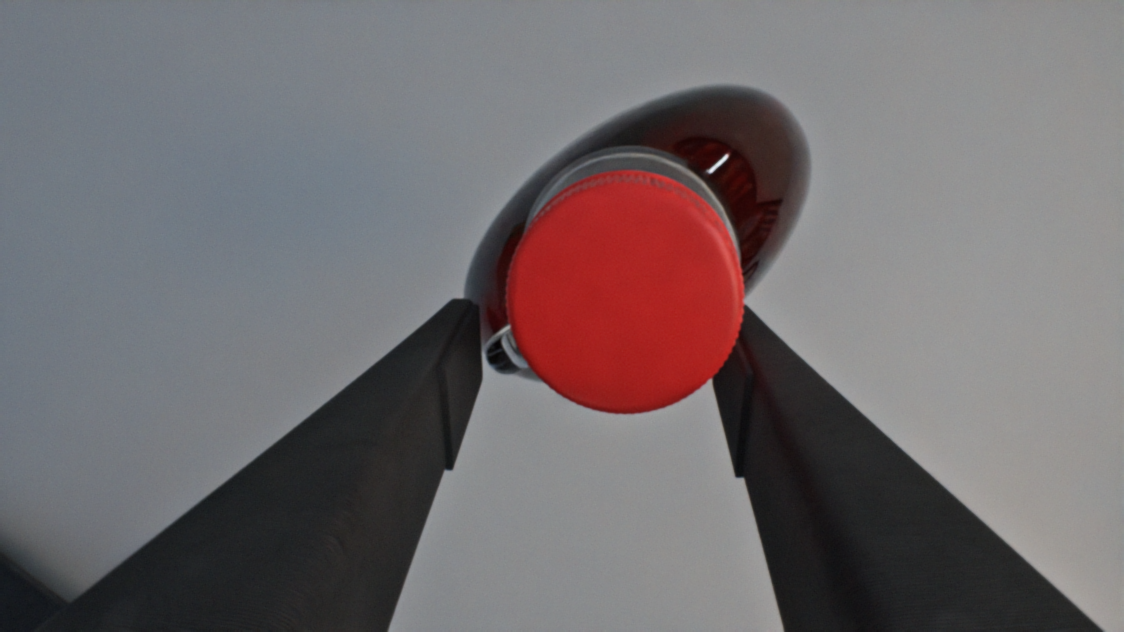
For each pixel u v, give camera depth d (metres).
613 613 0.407
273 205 0.448
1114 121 0.462
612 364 0.085
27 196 0.449
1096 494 0.418
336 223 0.446
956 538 0.056
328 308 0.437
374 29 0.469
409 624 0.405
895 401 0.428
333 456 0.069
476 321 0.113
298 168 0.452
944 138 0.458
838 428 0.074
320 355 0.432
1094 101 0.464
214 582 0.051
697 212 0.082
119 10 0.473
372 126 0.457
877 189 0.451
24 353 0.431
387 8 0.472
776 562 0.074
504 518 0.416
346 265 0.442
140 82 0.463
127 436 0.423
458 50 0.466
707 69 0.465
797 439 0.073
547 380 0.087
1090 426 0.425
